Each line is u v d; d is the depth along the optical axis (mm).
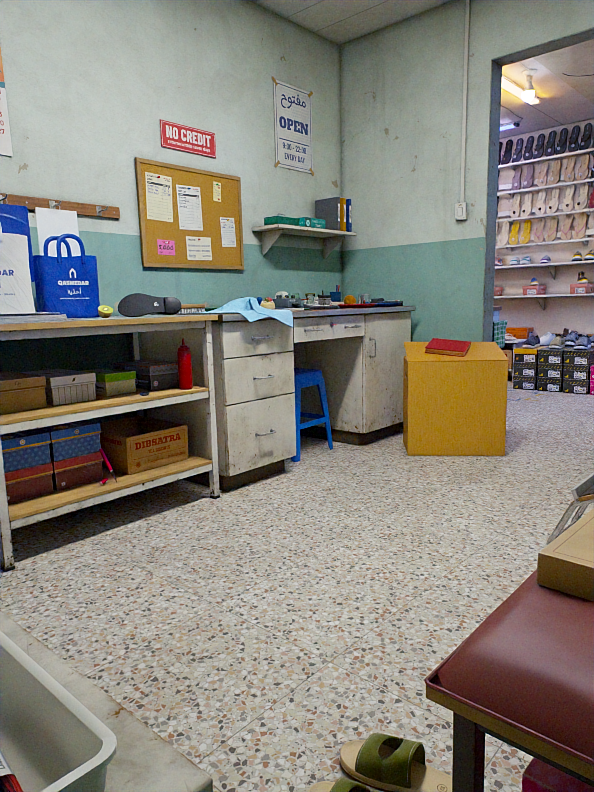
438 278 3487
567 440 3347
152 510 2381
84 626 1537
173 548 2006
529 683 609
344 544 2001
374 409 3318
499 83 3197
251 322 2541
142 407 2187
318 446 3351
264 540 2051
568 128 5416
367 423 3279
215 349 2468
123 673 1337
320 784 995
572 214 5490
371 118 3638
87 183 2558
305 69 3504
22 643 544
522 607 726
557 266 5639
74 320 1951
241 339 2506
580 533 829
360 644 1422
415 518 2221
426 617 1535
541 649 640
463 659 658
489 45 3113
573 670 606
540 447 3208
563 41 2917
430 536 2051
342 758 1048
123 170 2679
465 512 2270
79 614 1597
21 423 1860
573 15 2839
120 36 2614
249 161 3240
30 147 2368
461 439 3064
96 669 1355
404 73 3452
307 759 1075
